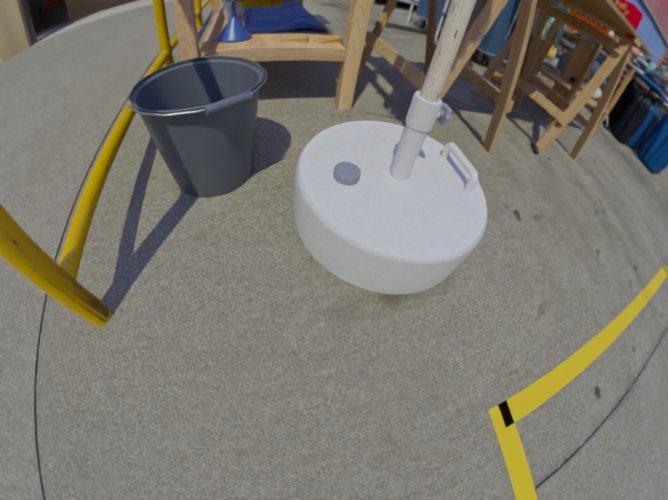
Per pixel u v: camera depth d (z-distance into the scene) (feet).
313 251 1.746
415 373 1.452
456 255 1.447
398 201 1.610
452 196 1.716
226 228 1.853
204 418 1.172
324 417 1.268
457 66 1.938
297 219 1.815
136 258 1.616
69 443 0.882
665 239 3.013
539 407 1.356
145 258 1.628
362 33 2.260
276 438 1.176
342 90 2.774
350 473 1.112
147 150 2.241
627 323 1.805
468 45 1.802
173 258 1.662
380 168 1.768
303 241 1.828
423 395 1.382
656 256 2.593
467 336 1.616
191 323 1.447
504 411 1.341
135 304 1.444
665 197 4.470
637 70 4.024
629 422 1.221
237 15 2.879
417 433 1.256
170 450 1.040
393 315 1.648
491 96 2.601
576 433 1.230
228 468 1.050
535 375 1.486
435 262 1.415
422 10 6.817
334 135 1.923
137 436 1.036
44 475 0.694
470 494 1.052
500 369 1.501
